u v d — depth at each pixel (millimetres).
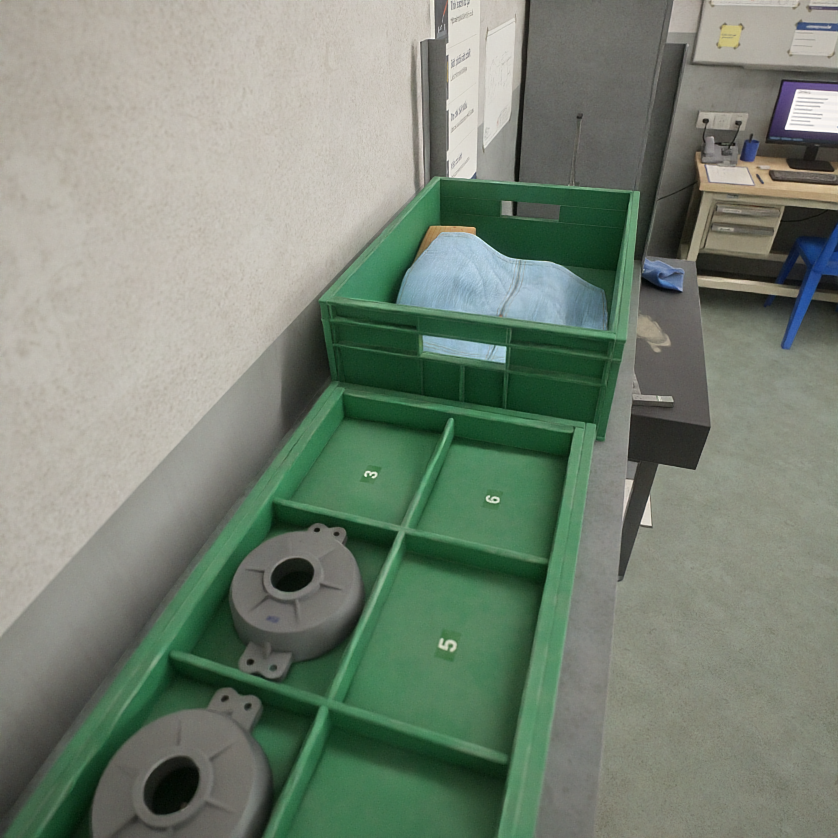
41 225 431
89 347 494
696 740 1642
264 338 759
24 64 394
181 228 576
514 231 1143
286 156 733
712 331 3313
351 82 863
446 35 1232
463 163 1540
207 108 580
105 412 523
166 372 592
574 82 2036
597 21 1906
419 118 1167
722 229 3155
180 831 396
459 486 703
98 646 562
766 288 3305
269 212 719
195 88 558
